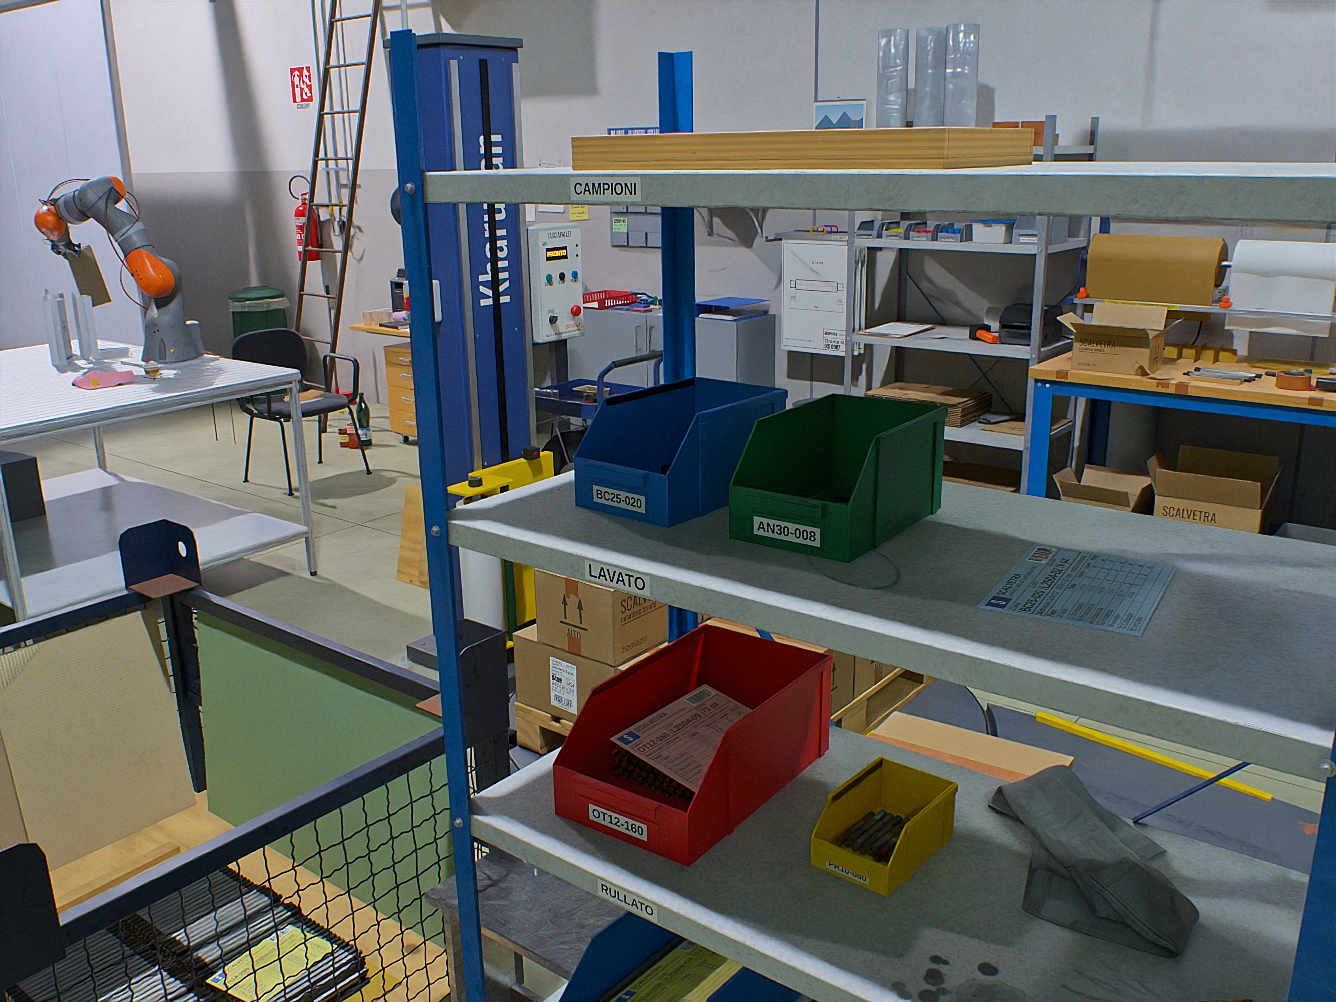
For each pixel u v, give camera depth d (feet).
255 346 21.705
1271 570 3.919
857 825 4.782
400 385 24.075
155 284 16.483
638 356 14.752
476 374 13.023
